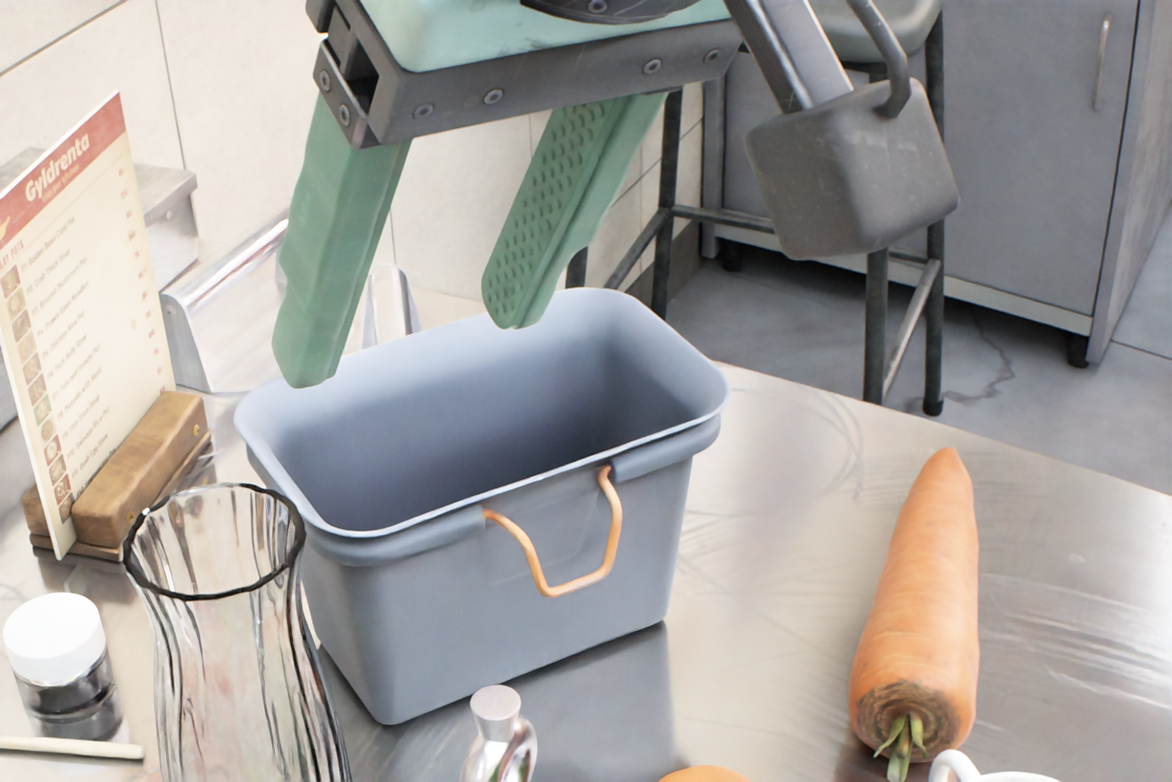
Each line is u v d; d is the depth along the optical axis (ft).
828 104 0.823
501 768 2.250
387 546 2.347
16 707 2.838
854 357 7.483
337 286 1.228
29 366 2.806
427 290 3.602
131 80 4.256
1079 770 2.461
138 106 4.318
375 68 1.035
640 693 2.686
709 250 7.988
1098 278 6.839
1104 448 6.849
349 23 1.000
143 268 3.081
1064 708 2.551
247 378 3.426
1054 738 2.511
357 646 2.570
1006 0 6.233
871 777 2.505
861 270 7.555
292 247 1.234
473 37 0.944
